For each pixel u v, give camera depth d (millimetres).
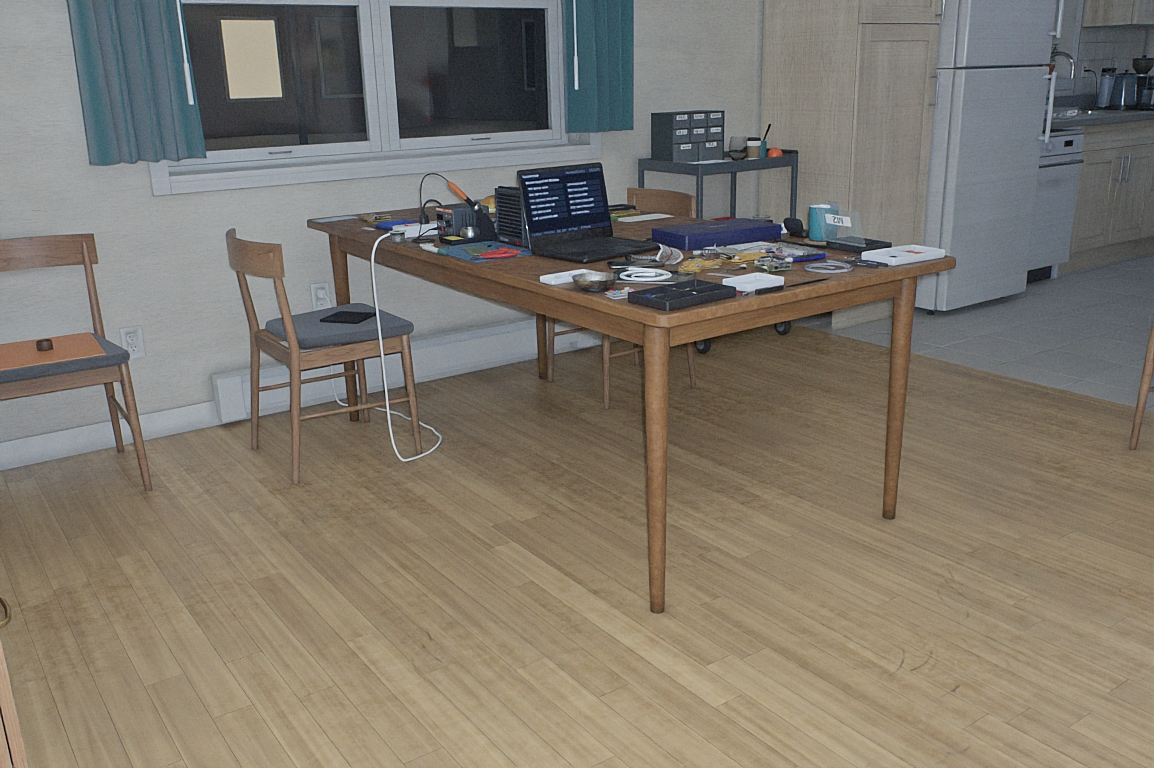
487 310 4388
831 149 4725
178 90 3437
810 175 4858
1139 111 6169
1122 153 5959
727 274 2478
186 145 3486
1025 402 3819
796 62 4797
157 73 3363
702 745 1935
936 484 3100
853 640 2274
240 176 3649
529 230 2805
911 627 2320
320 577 2625
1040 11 4956
